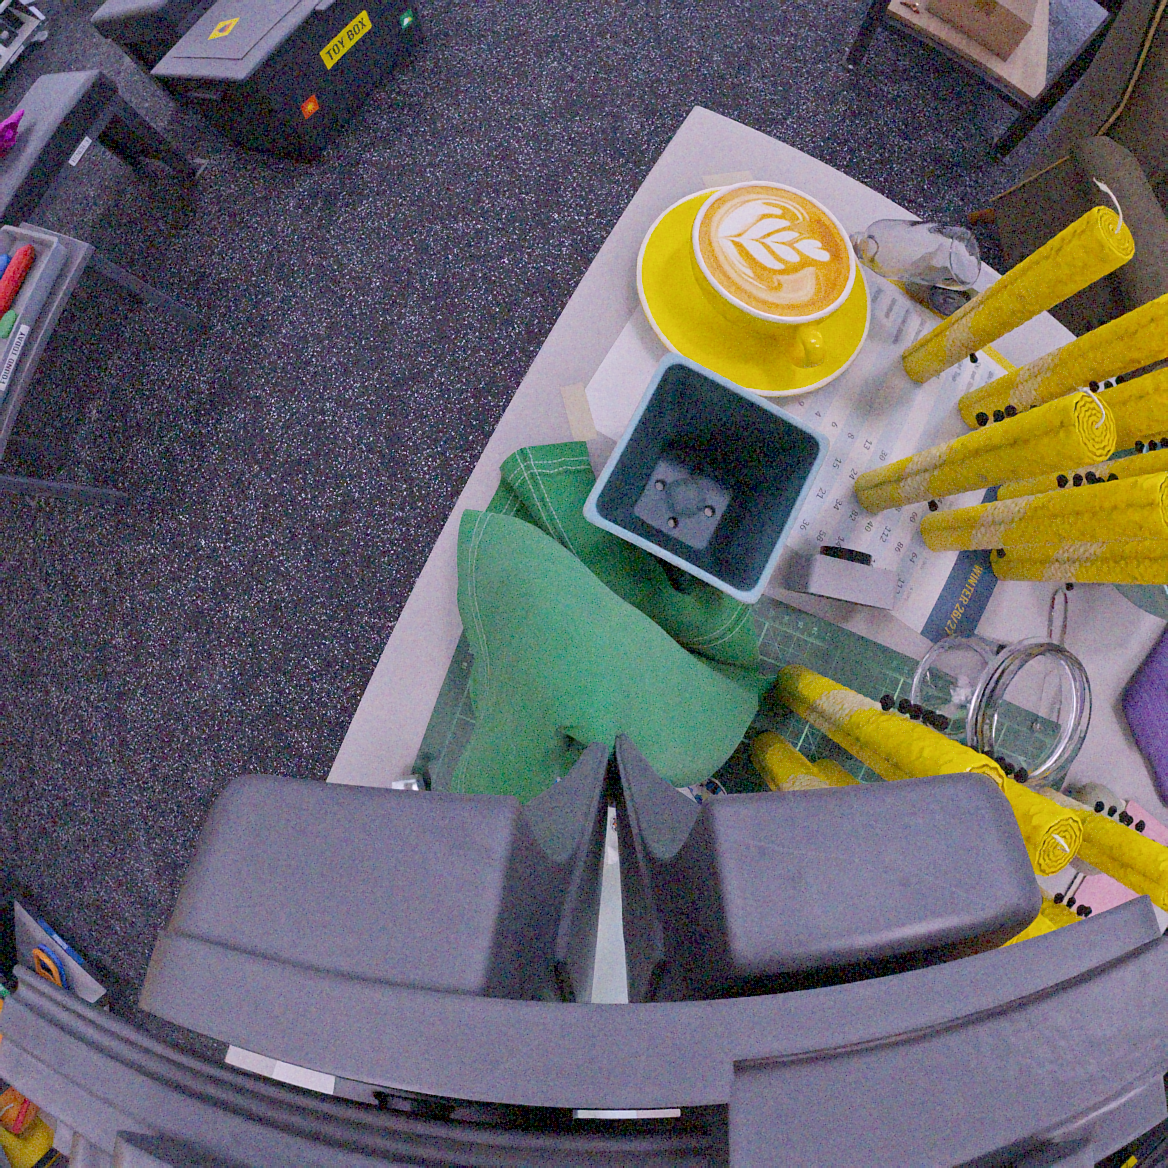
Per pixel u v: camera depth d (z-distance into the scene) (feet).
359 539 3.657
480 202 3.593
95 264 2.406
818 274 0.935
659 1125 0.232
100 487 3.759
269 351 3.673
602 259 1.157
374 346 3.637
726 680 0.941
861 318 1.072
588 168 3.556
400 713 1.188
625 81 3.530
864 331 1.069
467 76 3.583
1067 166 2.049
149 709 3.759
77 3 3.840
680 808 0.278
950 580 1.132
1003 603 1.127
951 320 0.908
